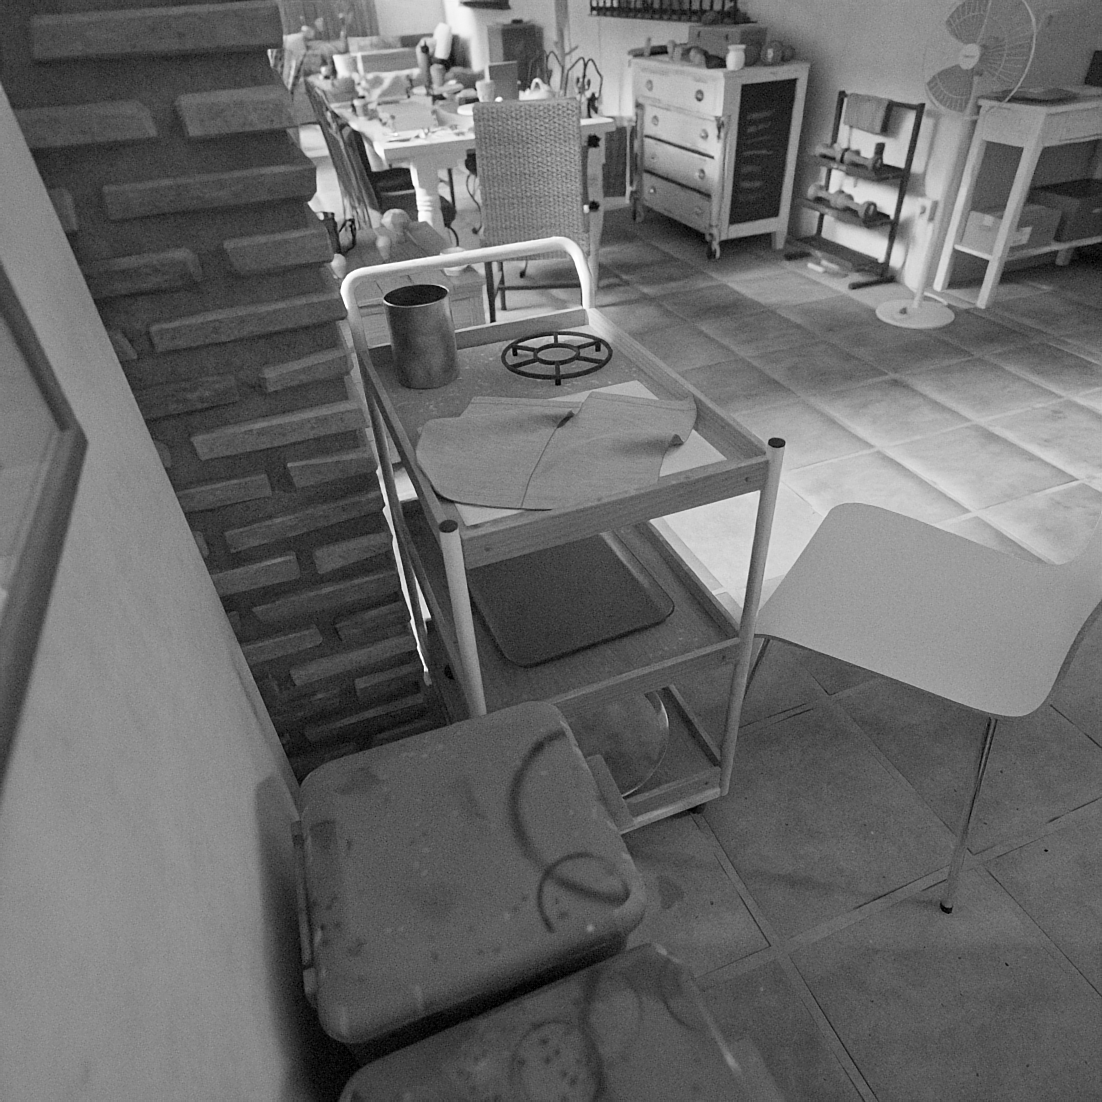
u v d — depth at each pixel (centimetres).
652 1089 59.4
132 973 41.9
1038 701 106.8
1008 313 335.9
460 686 109.6
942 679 115.7
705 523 223.0
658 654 115.7
